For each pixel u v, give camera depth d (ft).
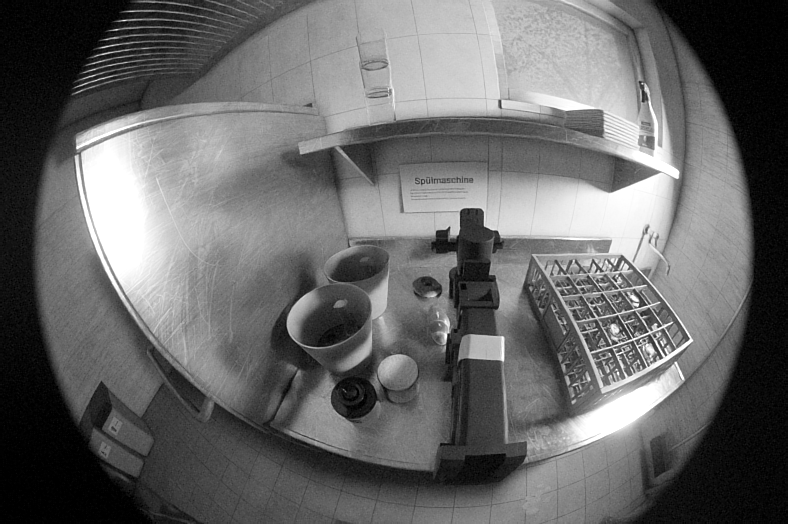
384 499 1.767
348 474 2.209
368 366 1.580
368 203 2.545
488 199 2.231
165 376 0.846
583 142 0.907
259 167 1.209
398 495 1.830
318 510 1.453
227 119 0.840
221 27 0.862
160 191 0.519
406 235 2.678
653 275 1.924
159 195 0.517
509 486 1.550
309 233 1.905
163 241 0.564
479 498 1.522
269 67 1.705
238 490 1.327
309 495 1.712
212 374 0.748
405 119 1.914
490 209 2.286
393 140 2.098
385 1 1.158
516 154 1.890
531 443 0.767
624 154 0.798
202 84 1.783
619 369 0.683
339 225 2.549
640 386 0.587
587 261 2.202
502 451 0.370
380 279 1.804
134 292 0.386
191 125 0.605
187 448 1.615
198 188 0.752
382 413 1.203
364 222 2.692
